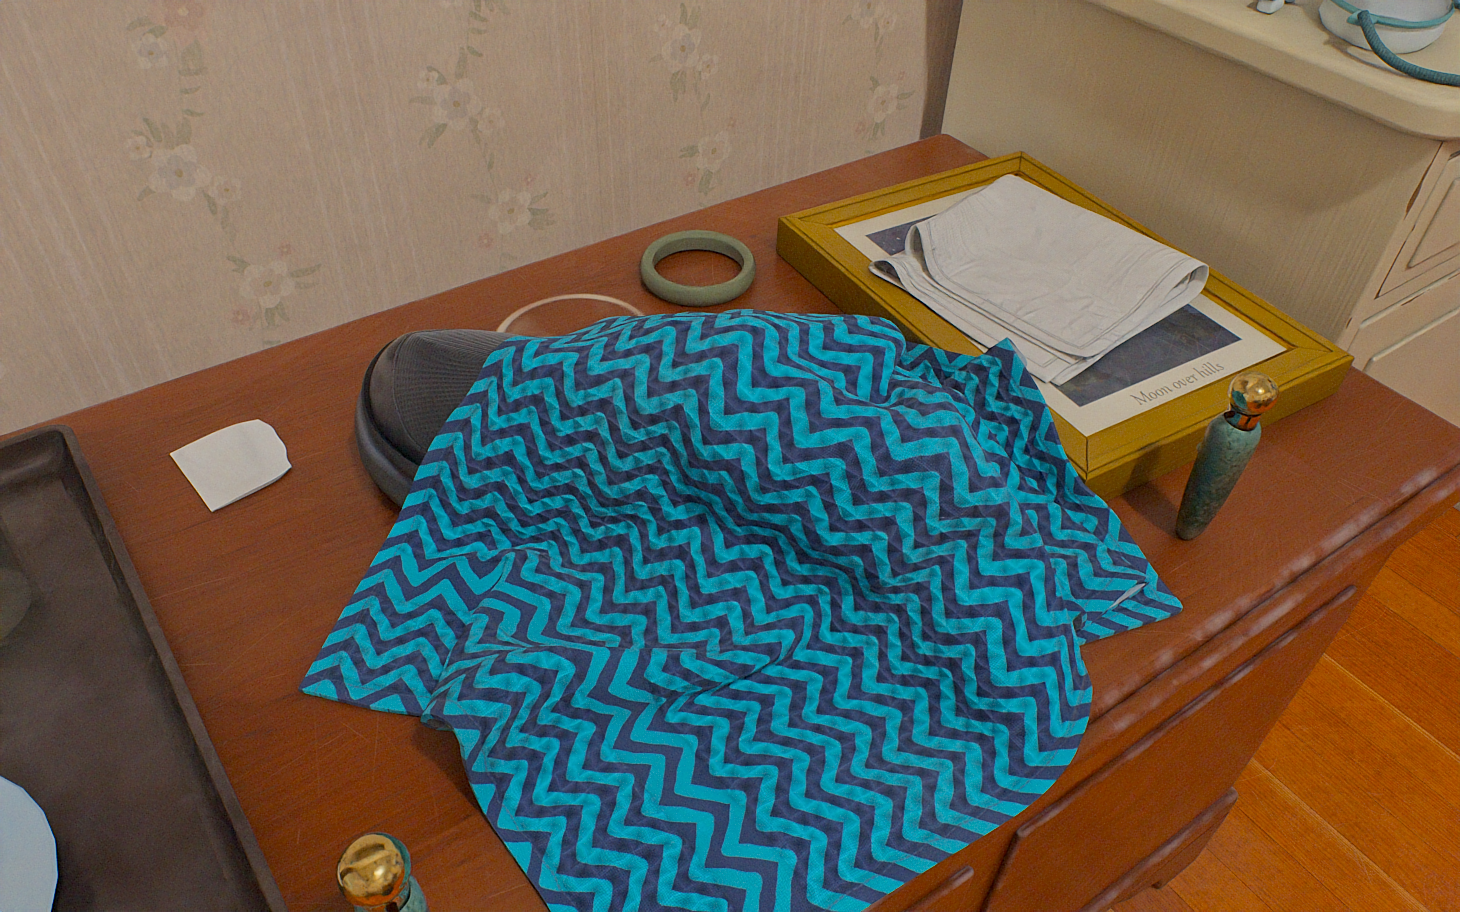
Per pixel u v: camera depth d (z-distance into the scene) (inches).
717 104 32.08
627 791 16.06
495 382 18.76
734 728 16.89
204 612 18.58
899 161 31.57
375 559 19.30
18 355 24.71
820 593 17.62
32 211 23.08
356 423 20.55
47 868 14.19
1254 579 19.67
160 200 24.50
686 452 17.11
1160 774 23.98
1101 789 21.33
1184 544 20.29
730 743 16.67
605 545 18.91
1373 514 21.10
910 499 16.07
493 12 26.41
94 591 18.62
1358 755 39.36
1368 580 25.72
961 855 16.36
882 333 18.11
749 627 17.65
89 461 21.35
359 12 24.56
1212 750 26.02
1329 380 23.18
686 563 18.09
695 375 16.73
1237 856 36.33
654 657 16.49
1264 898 35.24
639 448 17.48
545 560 18.76
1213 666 18.67
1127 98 29.65
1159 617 18.82
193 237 25.45
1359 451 22.40
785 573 17.70
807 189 30.17
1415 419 23.23
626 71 29.60
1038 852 21.46
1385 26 23.96
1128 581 18.81
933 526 16.27
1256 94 26.44
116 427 22.12
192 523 20.15
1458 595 45.28
